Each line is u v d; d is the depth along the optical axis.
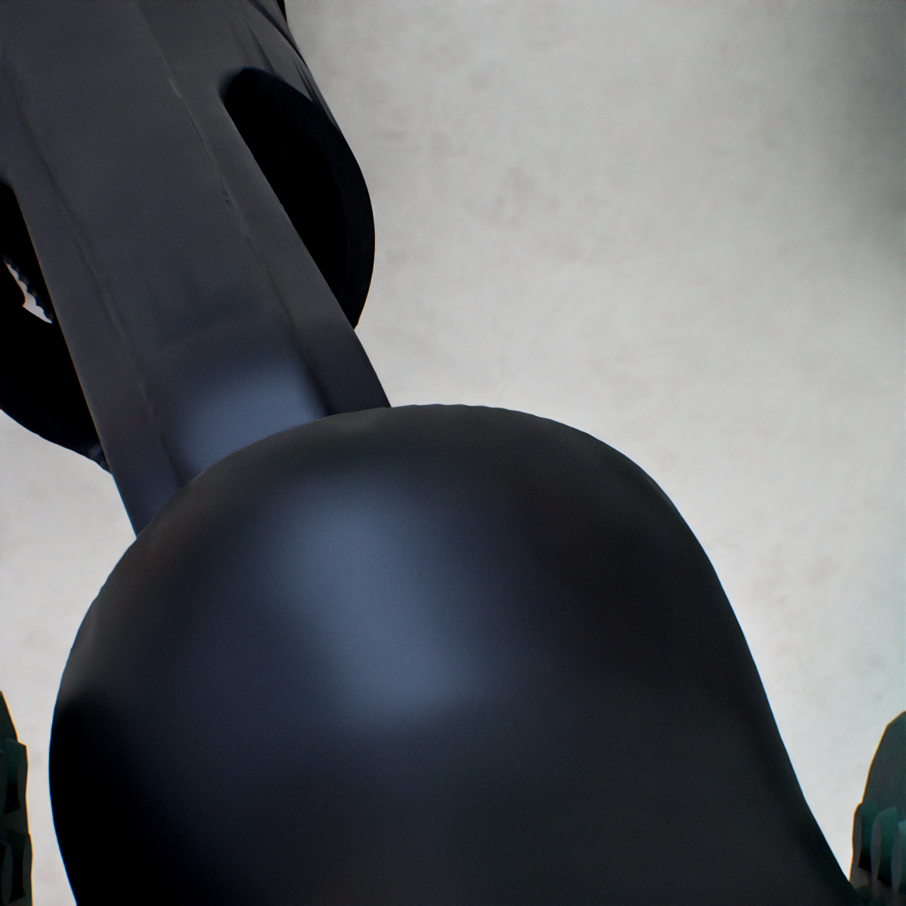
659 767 0.085
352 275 0.196
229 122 0.172
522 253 0.264
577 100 0.258
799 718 0.303
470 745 0.085
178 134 0.164
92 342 0.150
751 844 0.083
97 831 0.092
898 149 0.270
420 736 0.086
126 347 0.144
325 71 0.249
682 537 0.096
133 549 0.094
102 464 0.195
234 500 0.092
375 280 0.261
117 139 0.165
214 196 0.155
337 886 0.083
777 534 0.289
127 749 0.091
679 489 0.283
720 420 0.280
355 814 0.084
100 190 0.160
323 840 0.084
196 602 0.090
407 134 0.254
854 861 0.101
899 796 0.096
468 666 0.087
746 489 0.285
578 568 0.091
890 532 0.294
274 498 0.091
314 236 0.207
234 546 0.091
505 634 0.088
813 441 0.285
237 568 0.090
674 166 0.264
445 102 0.254
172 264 0.149
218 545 0.091
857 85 0.266
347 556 0.089
